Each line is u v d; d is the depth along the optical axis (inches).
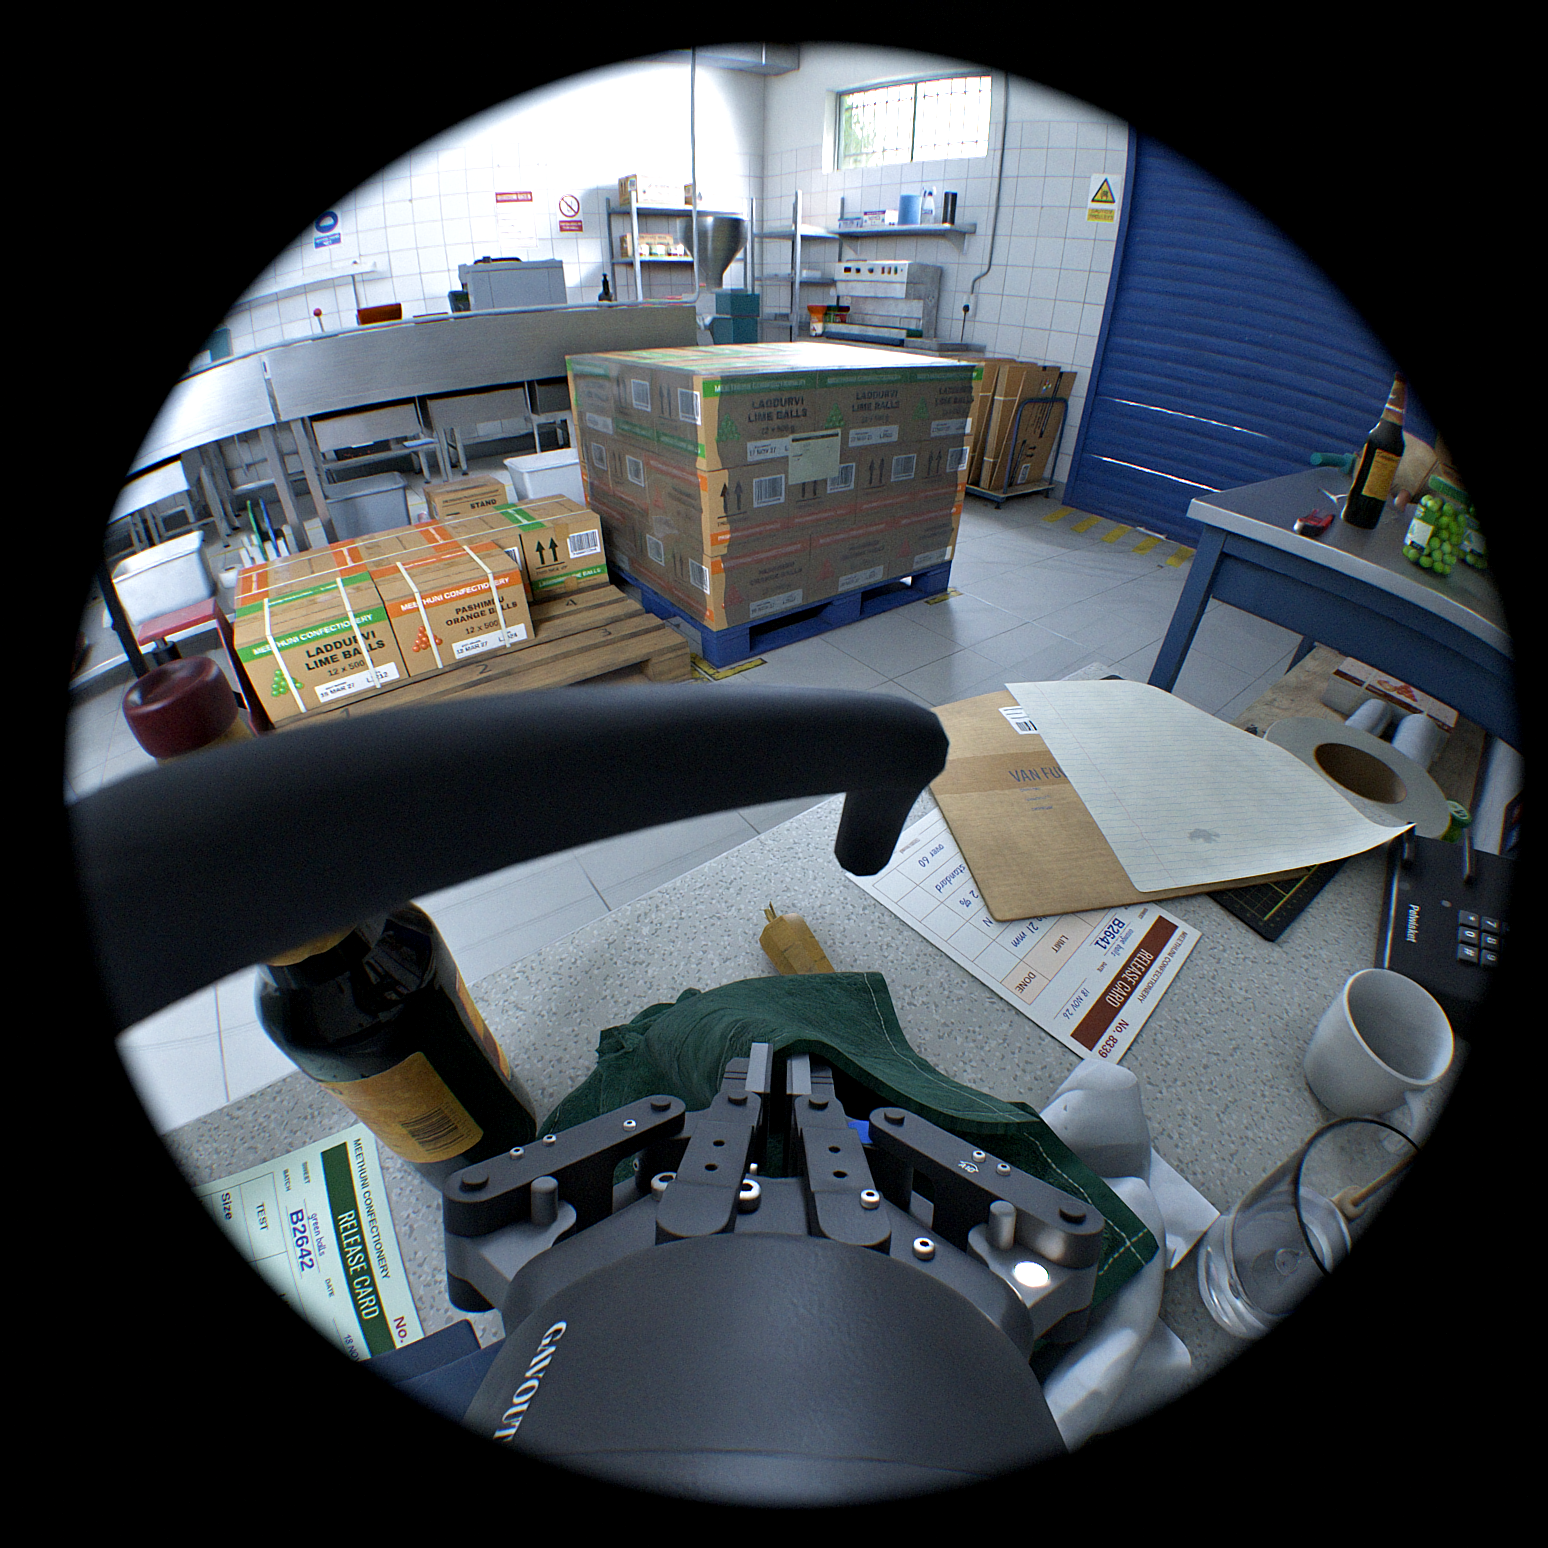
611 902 54.47
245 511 152.31
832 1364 1.98
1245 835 19.48
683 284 195.20
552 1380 1.99
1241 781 21.75
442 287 155.63
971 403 89.30
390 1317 9.42
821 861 18.63
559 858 58.31
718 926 16.72
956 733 23.69
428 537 82.27
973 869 18.29
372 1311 9.43
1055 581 114.56
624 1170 10.53
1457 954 14.25
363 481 100.54
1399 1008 12.77
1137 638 97.41
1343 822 20.17
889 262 152.46
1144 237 115.34
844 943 16.39
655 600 94.64
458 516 89.36
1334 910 17.32
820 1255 2.58
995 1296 3.54
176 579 81.55
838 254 178.98
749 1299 2.28
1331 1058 12.27
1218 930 16.82
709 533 74.35
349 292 141.96
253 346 133.62
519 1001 14.80
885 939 16.52
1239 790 21.31
